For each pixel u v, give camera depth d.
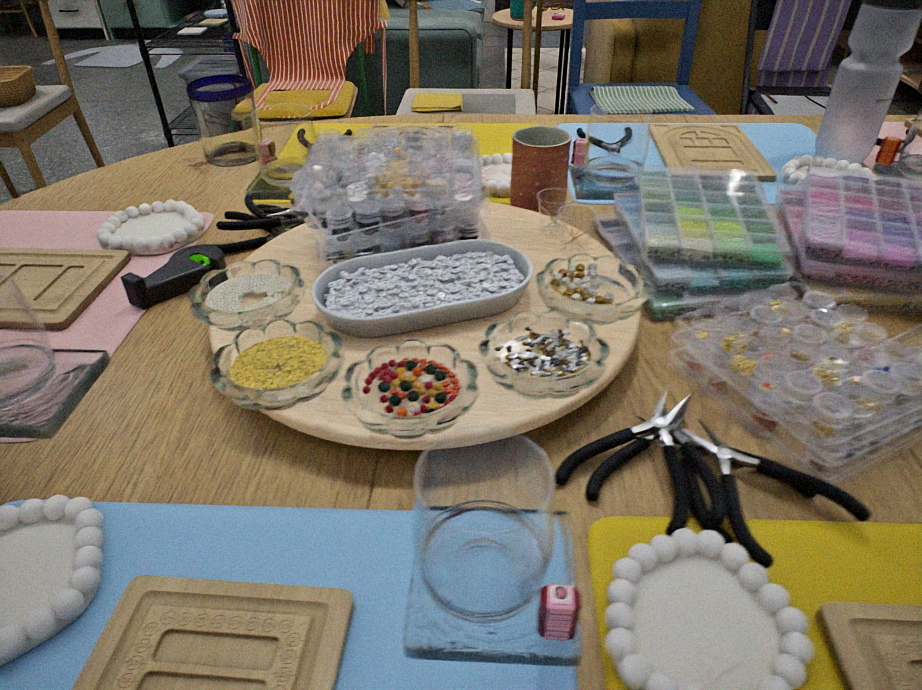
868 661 0.358
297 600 0.388
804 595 0.397
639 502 0.456
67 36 4.838
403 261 0.621
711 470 0.452
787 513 0.447
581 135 1.005
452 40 2.371
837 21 2.095
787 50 2.149
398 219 0.620
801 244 0.669
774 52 2.161
